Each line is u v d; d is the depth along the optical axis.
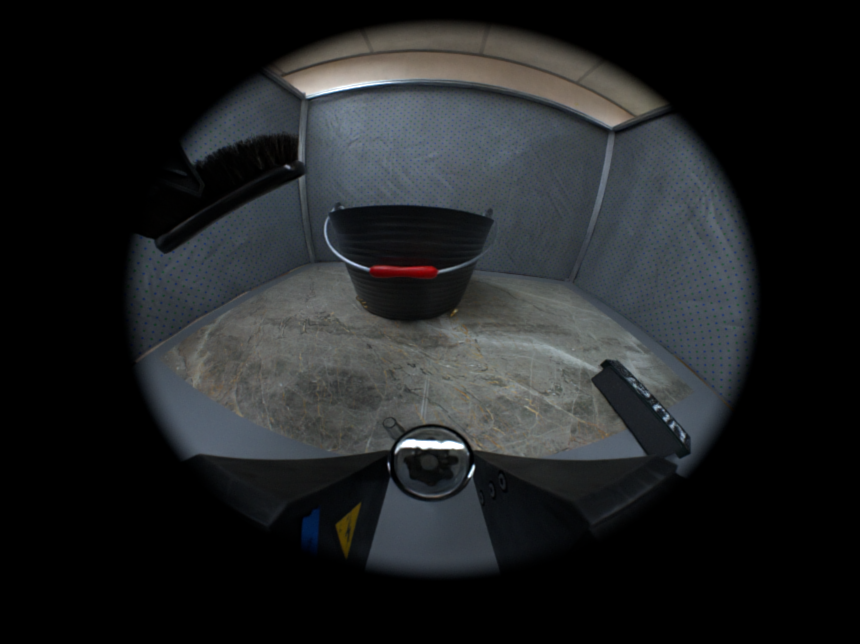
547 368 0.226
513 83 0.397
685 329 0.210
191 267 0.182
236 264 0.312
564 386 0.192
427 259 0.232
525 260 0.678
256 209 0.326
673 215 0.223
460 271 0.282
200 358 0.134
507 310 0.392
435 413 0.160
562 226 0.575
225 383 0.123
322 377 0.180
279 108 0.211
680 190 0.180
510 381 0.206
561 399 0.173
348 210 0.182
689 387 0.135
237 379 0.136
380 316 0.327
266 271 0.422
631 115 0.353
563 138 0.372
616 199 0.409
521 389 0.193
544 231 0.600
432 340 0.277
